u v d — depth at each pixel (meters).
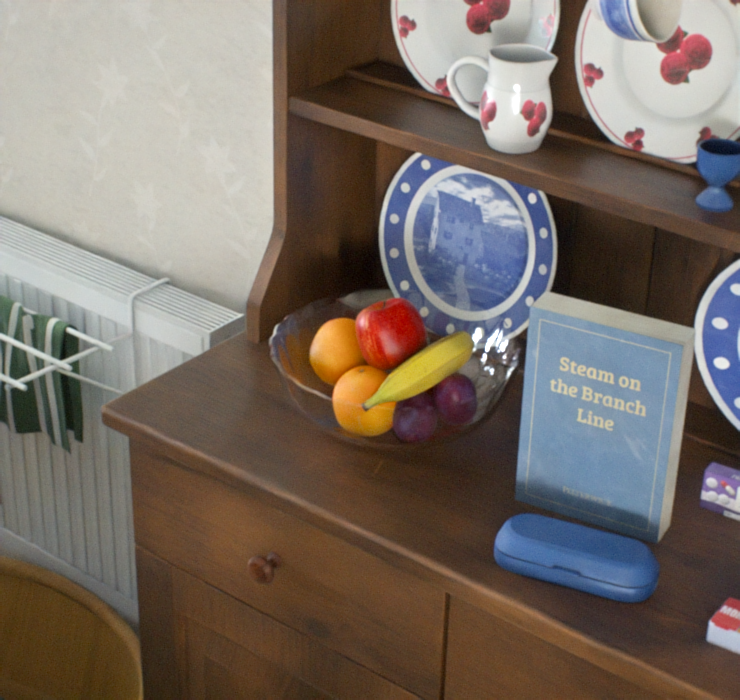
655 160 1.697
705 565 1.588
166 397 1.845
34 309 2.492
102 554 2.630
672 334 1.528
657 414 1.554
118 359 2.410
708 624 1.507
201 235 2.343
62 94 2.421
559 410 1.606
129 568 2.593
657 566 1.543
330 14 1.867
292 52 1.835
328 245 2.009
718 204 1.594
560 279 1.920
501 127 1.694
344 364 1.776
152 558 1.910
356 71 1.914
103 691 2.579
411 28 1.870
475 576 1.563
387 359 1.733
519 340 1.986
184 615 1.927
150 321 2.325
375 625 1.700
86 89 2.383
